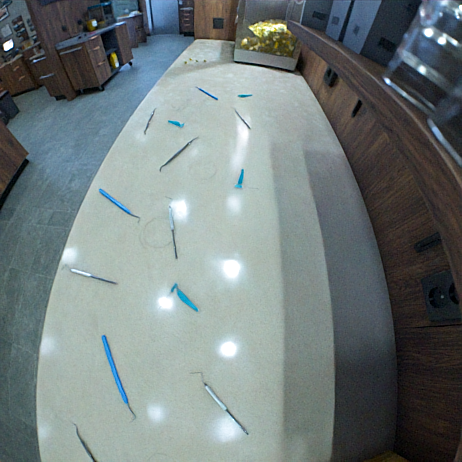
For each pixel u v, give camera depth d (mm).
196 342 272
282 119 584
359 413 221
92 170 1535
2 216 1191
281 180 447
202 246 350
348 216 420
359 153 467
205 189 411
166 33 4484
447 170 63
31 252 1104
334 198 441
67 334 242
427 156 75
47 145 1675
